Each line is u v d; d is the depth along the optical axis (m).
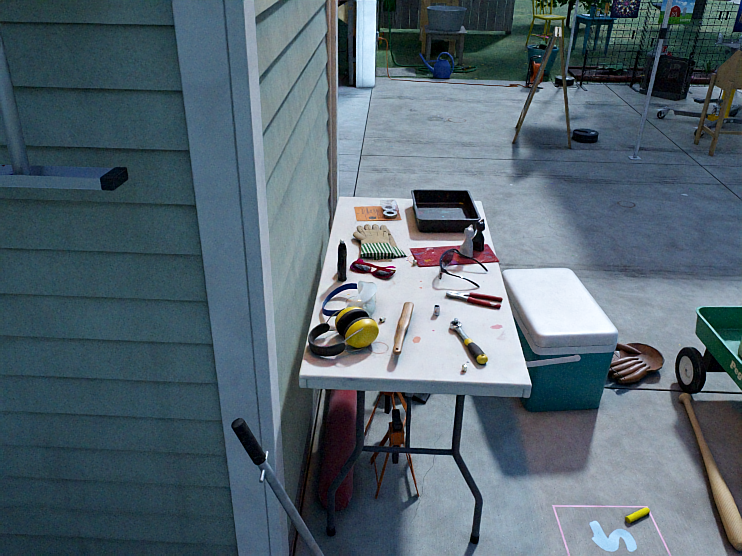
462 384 1.666
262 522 1.757
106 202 1.339
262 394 1.540
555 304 2.694
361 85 7.578
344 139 5.856
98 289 1.431
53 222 1.361
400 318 1.856
